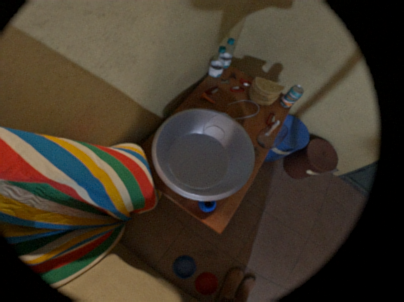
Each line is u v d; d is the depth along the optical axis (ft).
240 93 2.943
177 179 2.245
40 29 0.728
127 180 1.425
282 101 2.785
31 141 0.730
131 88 1.652
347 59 2.609
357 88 2.831
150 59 1.621
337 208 4.436
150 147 2.449
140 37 1.334
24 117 0.929
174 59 1.989
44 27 0.738
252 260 3.887
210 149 2.452
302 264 3.787
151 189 1.945
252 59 3.900
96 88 1.287
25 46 0.718
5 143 0.590
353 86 2.867
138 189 1.659
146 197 1.924
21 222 0.835
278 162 5.064
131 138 2.303
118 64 1.325
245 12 2.994
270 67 3.774
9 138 0.625
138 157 1.801
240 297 3.306
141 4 1.129
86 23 0.909
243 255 3.944
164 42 1.632
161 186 2.213
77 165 0.926
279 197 4.600
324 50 2.793
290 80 3.703
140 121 2.223
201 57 2.615
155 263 3.834
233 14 2.592
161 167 1.987
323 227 4.209
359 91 2.838
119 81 1.454
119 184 1.314
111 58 1.230
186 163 2.349
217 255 3.944
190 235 4.145
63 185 0.961
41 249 1.197
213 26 2.285
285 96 2.697
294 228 4.224
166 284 3.370
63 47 0.888
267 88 2.559
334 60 2.796
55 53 0.871
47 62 0.864
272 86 2.556
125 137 2.147
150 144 2.470
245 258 3.911
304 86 3.591
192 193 1.854
